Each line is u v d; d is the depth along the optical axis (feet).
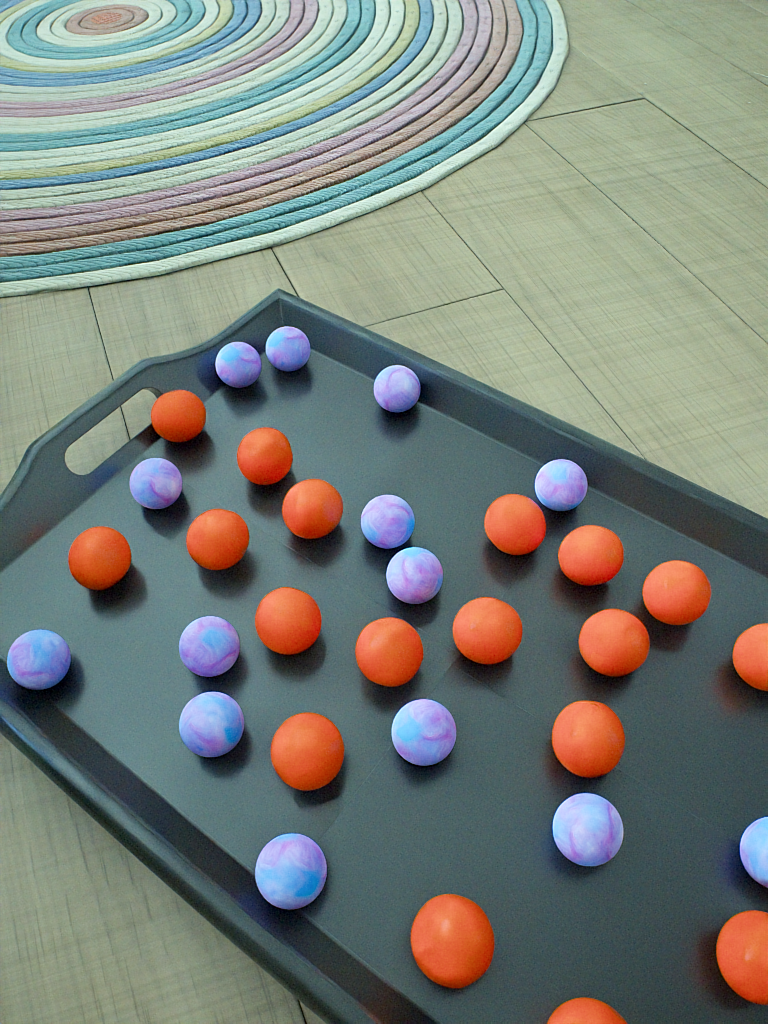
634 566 1.695
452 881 1.306
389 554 1.721
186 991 1.240
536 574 1.685
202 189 2.730
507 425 1.907
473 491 1.828
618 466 1.793
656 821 1.362
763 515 1.831
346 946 1.245
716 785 1.399
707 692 1.512
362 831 1.358
